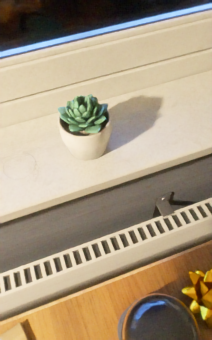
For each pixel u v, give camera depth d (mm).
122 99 538
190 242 673
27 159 464
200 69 570
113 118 510
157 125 496
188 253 465
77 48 448
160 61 527
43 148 476
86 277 609
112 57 479
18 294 568
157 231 620
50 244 629
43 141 485
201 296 417
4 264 629
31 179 441
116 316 416
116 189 532
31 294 582
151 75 537
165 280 442
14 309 600
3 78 439
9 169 454
